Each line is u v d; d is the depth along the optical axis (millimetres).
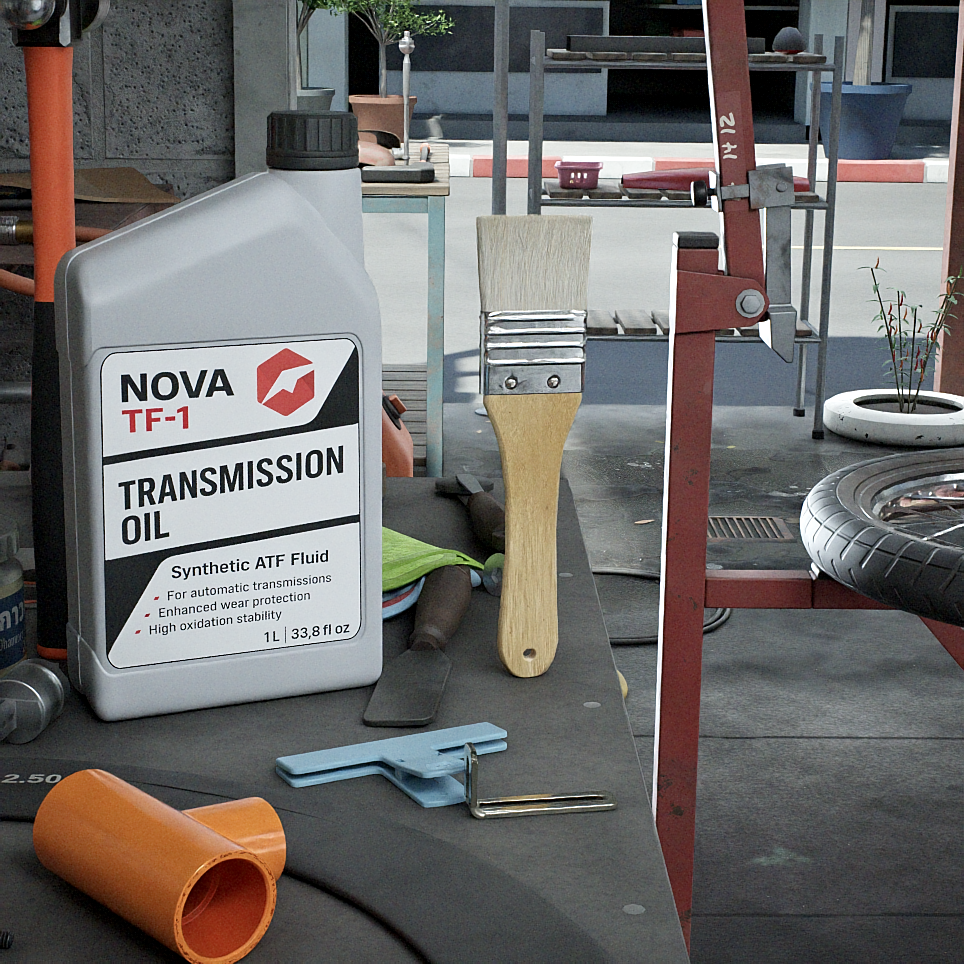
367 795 810
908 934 2575
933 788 3053
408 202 4125
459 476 1293
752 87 18811
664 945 686
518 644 947
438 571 1035
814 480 4992
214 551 885
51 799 713
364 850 746
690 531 1952
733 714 3356
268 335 872
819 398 5436
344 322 886
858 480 2070
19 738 858
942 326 5769
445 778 822
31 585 1084
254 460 883
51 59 905
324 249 875
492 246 900
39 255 927
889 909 2645
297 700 918
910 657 3659
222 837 672
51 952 675
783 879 2730
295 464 892
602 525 4540
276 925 697
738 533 4486
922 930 2587
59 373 890
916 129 15068
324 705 912
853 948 2535
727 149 1868
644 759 3152
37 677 865
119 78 2310
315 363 885
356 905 713
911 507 2054
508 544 935
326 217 880
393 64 15754
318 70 14894
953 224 5685
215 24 2297
